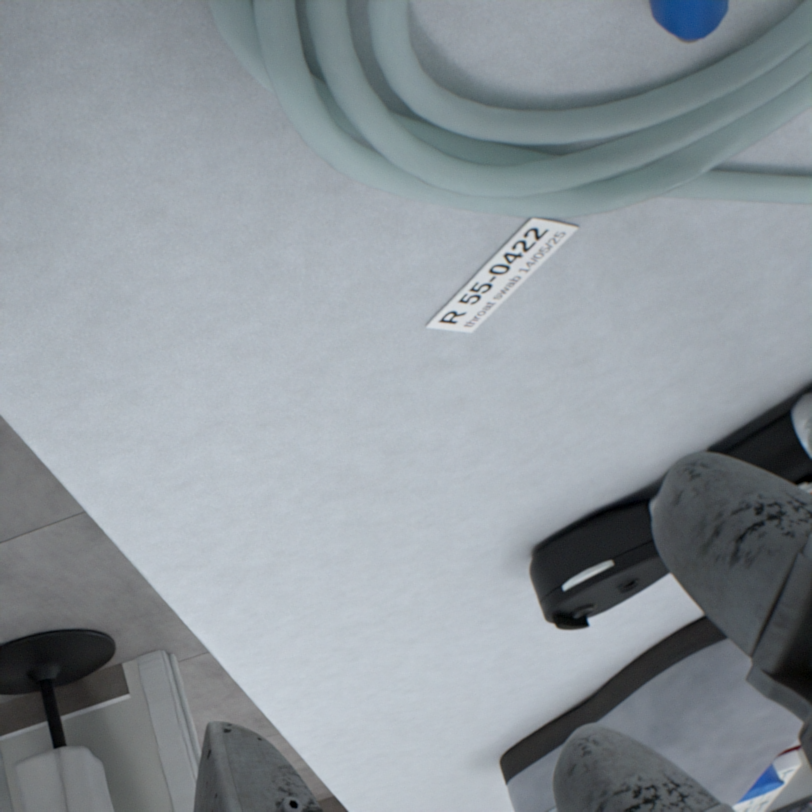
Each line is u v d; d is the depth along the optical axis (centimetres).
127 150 21.6
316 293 27.1
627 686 63.5
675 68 22.1
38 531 238.8
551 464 38.4
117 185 22.4
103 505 34.2
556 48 21.1
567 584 43.2
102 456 31.7
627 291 29.7
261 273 26.0
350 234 25.4
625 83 22.3
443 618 49.7
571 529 43.5
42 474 219.0
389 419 33.3
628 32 21.0
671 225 27.3
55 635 285.3
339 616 46.7
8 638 283.7
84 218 23.1
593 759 22.9
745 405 37.3
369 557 42.1
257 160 22.6
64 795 281.6
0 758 317.6
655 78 22.3
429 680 57.4
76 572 259.9
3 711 321.1
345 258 26.1
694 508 19.3
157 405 30.0
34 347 26.6
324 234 25.2
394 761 70.8
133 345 27.4
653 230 27.4
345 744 64.6
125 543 36.7
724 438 39.4
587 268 28.4
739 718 58.5
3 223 22.7
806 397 37.0
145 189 22.7
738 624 18.8
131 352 27.7
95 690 315.5
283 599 43.8
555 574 43.6
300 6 19.2
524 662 58.4
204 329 27.5
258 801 16.5
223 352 28.5
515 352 31.4
